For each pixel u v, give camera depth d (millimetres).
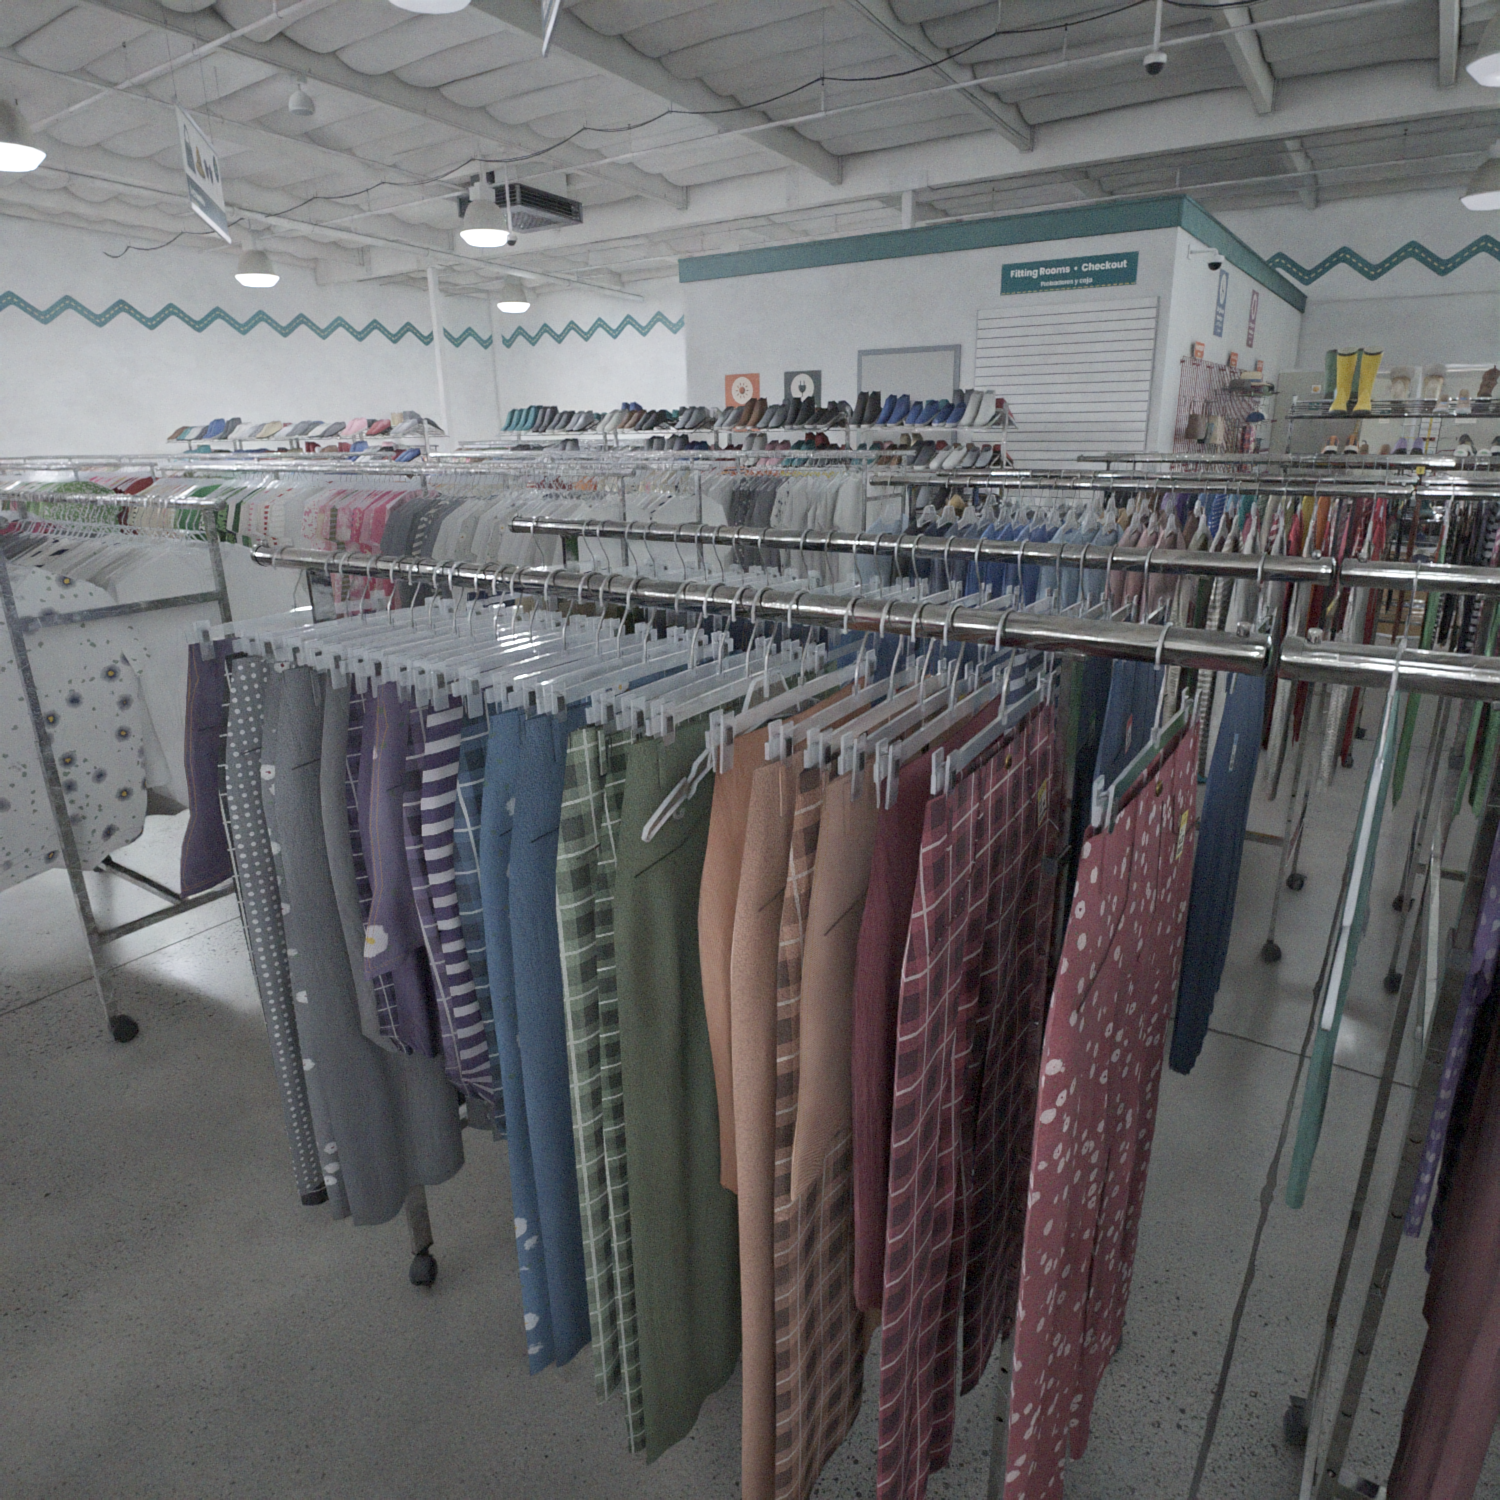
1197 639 783
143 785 2614
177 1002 2789
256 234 15844
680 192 13374
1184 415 8252
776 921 893
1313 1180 2060
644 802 931
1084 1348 1078
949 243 8242
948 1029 870
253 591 2766
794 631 1500
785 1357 987
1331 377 6115
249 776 1322
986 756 898
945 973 840
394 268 17062
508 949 1073
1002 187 13194
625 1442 1551
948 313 8433
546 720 1011
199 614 2660
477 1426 1579
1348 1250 1371
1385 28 8199
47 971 2959
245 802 1325
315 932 1312
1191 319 8092
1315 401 6074
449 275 18977
